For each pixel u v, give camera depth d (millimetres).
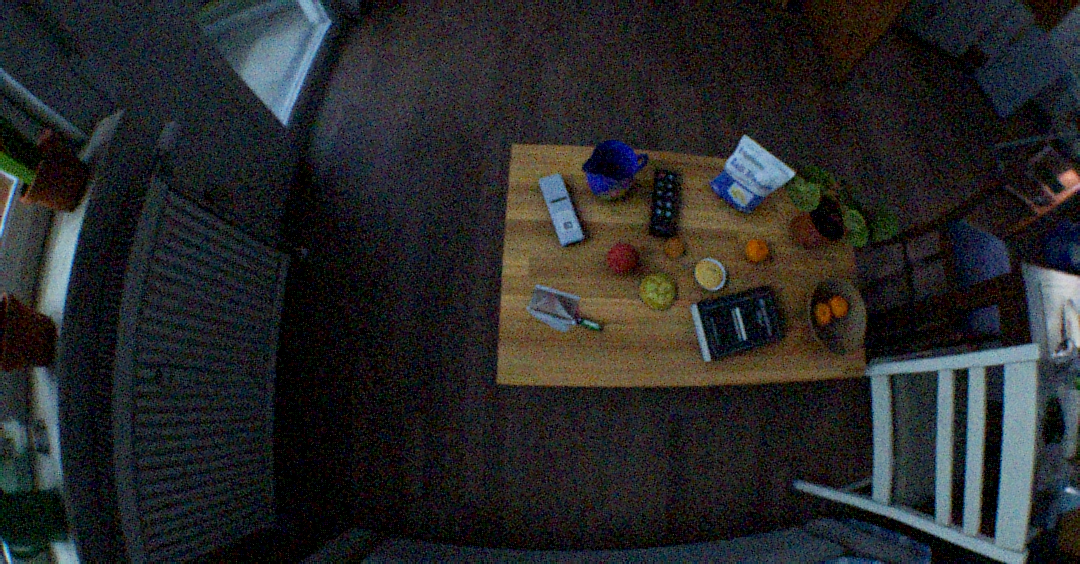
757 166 723
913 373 757
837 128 1458
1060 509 332
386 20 1507
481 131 1368
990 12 1153
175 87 610
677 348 800
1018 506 302
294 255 1245
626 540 1085
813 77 1523
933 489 688
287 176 1212
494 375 1186
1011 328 586
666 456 1147
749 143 701
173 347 617
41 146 248
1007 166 1561
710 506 1113
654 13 1553
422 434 1137
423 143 1352
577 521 1095
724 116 1427
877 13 1082
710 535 1090
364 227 1275
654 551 943
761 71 1503
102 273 477
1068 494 324
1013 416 364
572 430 1158
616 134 1383
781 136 1424
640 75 1454
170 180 669
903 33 1725
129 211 518
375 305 1218
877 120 1497
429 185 1315
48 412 266
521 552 943
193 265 685
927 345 1252
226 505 719
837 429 1173
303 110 1341
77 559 210
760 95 1467
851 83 1541
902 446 729
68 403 354
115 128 385
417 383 1171
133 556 363
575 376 782
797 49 1563
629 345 799
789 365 799
